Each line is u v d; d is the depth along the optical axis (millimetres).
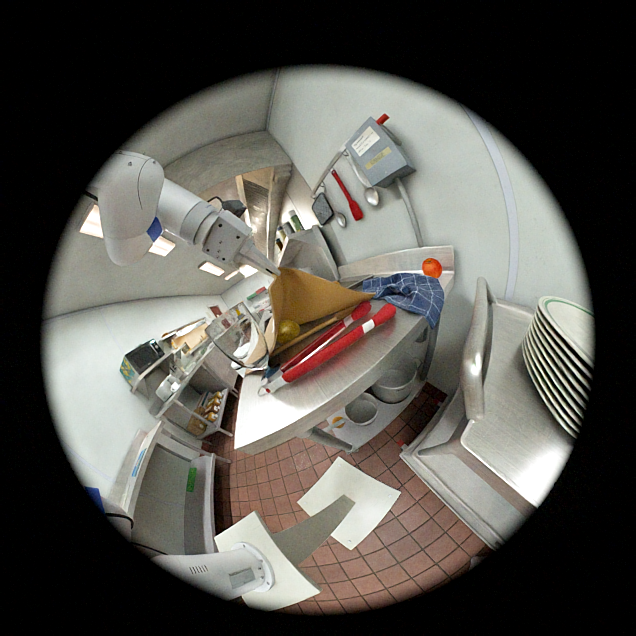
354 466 516
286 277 277
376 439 611
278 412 146
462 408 204
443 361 458
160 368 855
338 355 193
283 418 135
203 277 2067
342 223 515
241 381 2083
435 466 134
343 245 660
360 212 371
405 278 282
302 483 496
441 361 472
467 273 186
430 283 223
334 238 671
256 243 1872
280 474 583
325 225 635
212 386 1518
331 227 611
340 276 886
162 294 1141
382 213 312
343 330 241
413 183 119
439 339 440
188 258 1092
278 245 991
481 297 88
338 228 578
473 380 57
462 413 193
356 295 247
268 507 326
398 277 306
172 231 56
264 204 735
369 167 132
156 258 510
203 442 899
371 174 154
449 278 215
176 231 60
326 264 848
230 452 830
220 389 1596
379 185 189
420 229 243
